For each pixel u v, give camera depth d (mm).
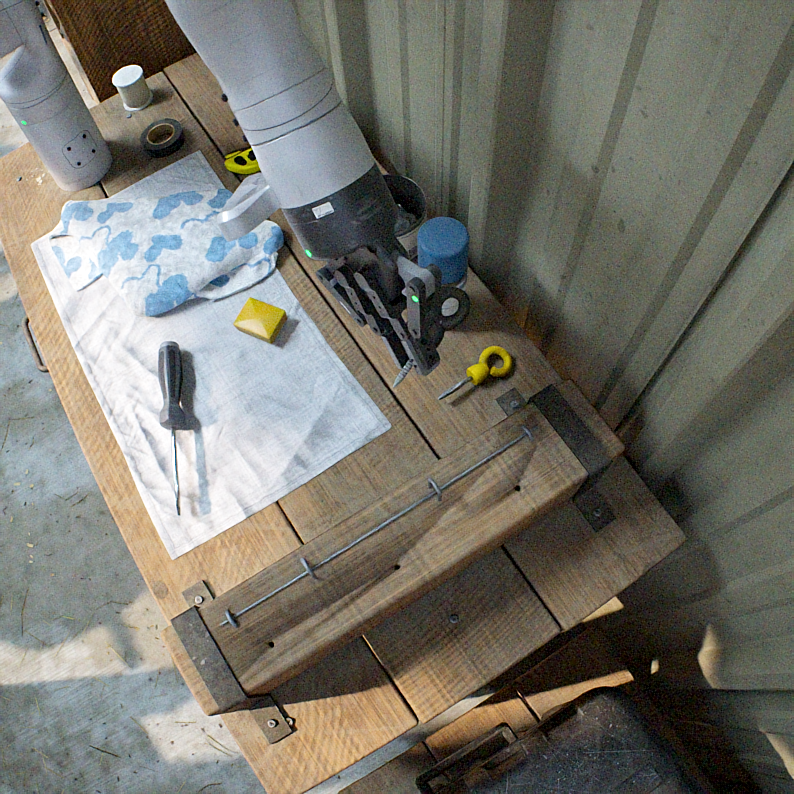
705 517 707
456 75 652
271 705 630
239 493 715
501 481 624
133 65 906
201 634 572
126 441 739
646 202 521
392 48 730
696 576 816
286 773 608
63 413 1676
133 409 753
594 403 808
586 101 503
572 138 553
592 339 734
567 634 1457
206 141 908
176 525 703
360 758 614
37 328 799
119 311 803
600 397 788
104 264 799
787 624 663
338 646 621
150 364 774
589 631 1119
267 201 460
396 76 766
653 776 736
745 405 546
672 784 736
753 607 707
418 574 594
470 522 610
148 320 797
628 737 761
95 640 1459
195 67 973
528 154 627
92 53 932
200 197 826
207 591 674
